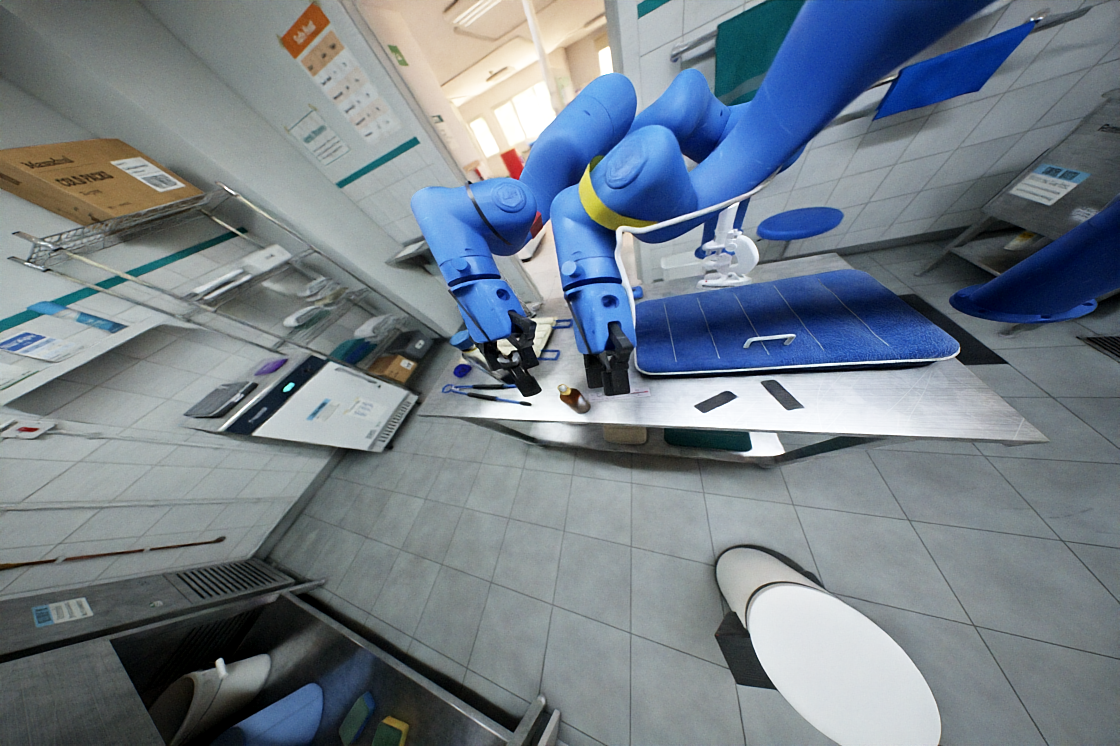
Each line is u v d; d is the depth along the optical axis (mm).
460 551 1160
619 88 303
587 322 268
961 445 856
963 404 325
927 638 643
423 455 1637
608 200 216
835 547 796
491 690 832
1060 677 560
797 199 1350
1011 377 933
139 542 1144
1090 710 529
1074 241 298
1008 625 619
